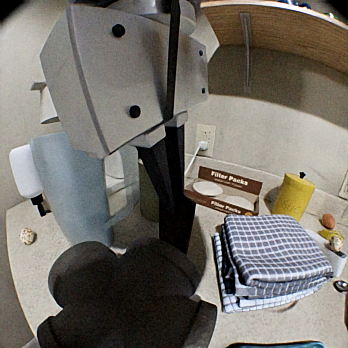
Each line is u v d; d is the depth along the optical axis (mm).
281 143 348
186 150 530
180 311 72
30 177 181
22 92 186
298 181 237
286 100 286
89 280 79
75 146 63
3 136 184
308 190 225
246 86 330
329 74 154
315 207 315
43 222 224
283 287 95
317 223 283
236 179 383
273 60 244
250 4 87
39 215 240
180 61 68
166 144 135
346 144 210
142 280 88
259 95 325
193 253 217
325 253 155
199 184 384
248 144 408
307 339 54
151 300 77
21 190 173
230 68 327
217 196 374
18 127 224
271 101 313
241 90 346
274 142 360
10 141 213
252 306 109
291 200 258
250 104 352
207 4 123
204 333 53
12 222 188
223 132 435
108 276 87
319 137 267
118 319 59
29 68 163
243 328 101
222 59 323
